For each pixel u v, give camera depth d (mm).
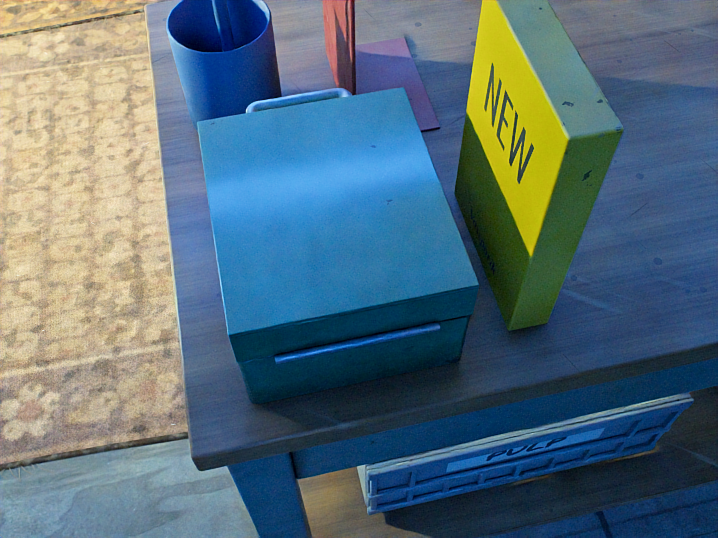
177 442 1273
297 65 675
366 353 463
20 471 1247
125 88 1764
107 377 1340
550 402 605
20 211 1559
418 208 457
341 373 478
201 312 530
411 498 952
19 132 1688
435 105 643
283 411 486
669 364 519
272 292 424
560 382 501
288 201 461
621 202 580
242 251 440
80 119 1708
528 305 491
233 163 480
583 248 556
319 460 596
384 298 420
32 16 1922
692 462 1015
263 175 474
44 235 1522
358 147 486
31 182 1603
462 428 609
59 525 1197
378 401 489
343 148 486
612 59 673
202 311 530
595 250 555
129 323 1403
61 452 1262
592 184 394
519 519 975
